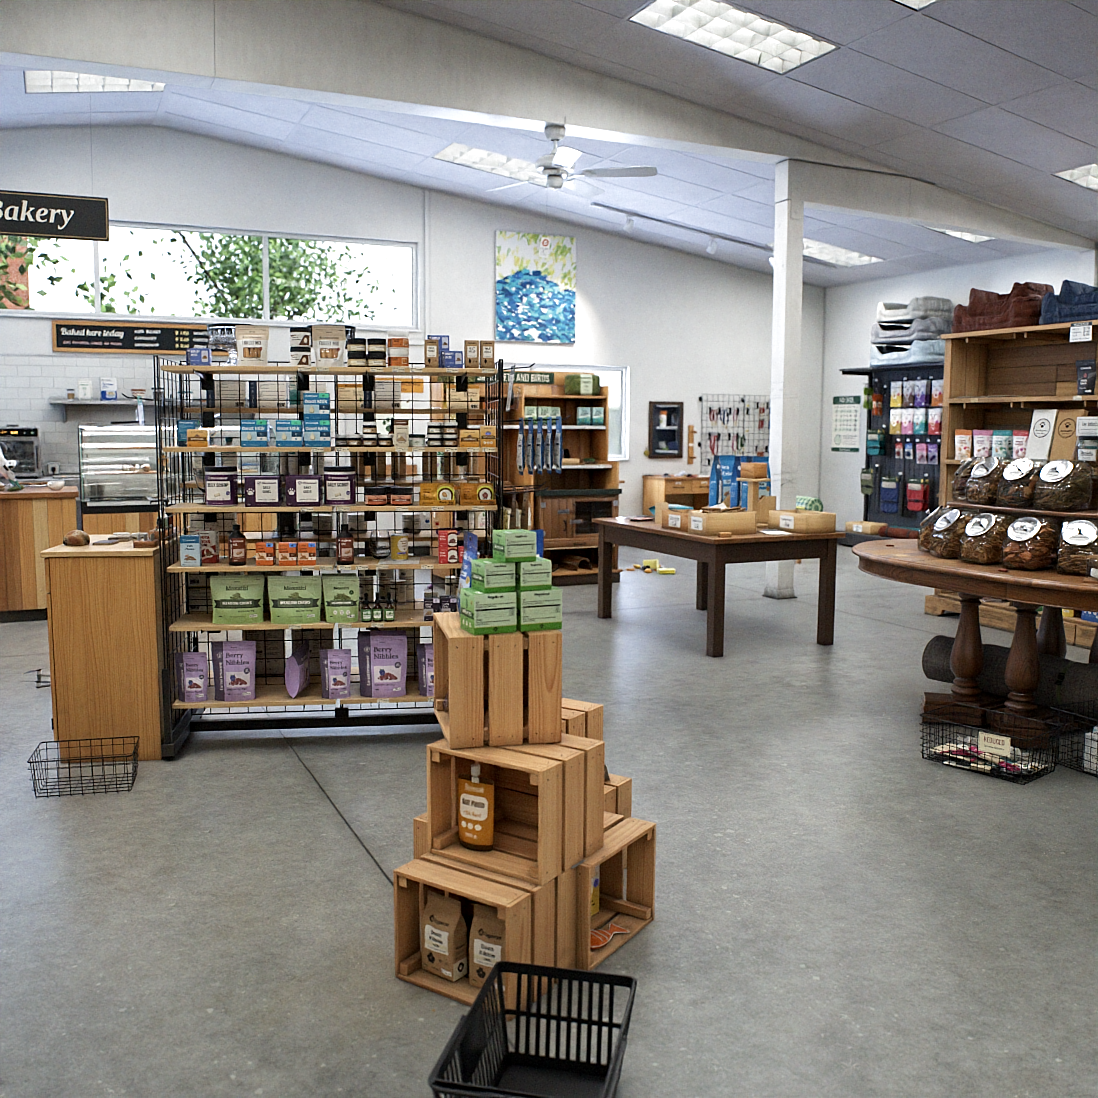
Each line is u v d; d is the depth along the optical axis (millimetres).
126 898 2959
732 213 10216
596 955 2641
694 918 2870
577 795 2540
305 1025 2335
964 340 7474
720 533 6127
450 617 2797
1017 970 2576
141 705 4172
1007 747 3955
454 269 10902
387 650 4350
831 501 13038
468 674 2551
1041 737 4349
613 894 2916
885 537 11546
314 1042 2269
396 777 4028
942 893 3019
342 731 4634
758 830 3507
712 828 3525
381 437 4230
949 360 7445
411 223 10656
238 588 4247
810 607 7928
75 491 7182
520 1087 2110
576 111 7118
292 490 4199
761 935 2771
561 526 8874
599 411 9241
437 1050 2245
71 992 2453
